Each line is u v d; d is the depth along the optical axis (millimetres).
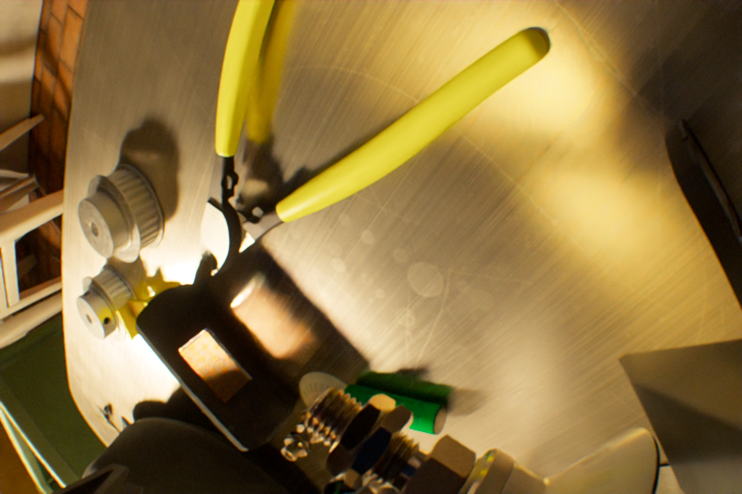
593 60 130
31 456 1083
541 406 195
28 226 1299
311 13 167
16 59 1401
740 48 104
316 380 255
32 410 717
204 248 237
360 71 169
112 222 246
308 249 220
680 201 134
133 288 324
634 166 137
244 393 263
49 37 1361
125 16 214
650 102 126
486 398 208
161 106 228
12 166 1756
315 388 256
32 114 1628
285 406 273
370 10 156
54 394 762
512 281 177
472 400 212
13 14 1260
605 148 140
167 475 298
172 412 389
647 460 50
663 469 174
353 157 171
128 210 249
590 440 190
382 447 61
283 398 276
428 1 146
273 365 274
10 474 2322
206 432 334
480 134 158
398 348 220
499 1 135
